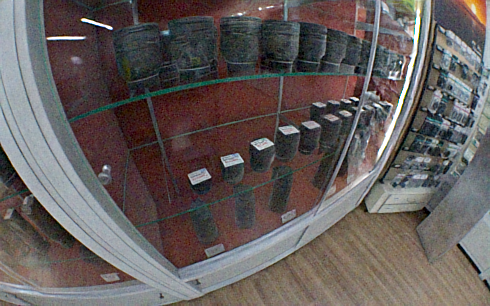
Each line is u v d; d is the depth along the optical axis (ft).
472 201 1.409
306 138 1.716
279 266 3.193
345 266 2.978
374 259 2.938
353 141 2.682
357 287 2.495
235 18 0.800
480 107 1.414
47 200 0.494
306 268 3.095
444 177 2.886
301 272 3.032
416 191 3.171
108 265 1.628
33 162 0.396
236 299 2.616
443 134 2.144
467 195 1.610
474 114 1.517
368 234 3.537
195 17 0.689
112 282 1.445
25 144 0.344
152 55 0.722
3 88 0.181
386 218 3.818
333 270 2.957
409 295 1.831
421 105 2.348
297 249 3.498
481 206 1.088
